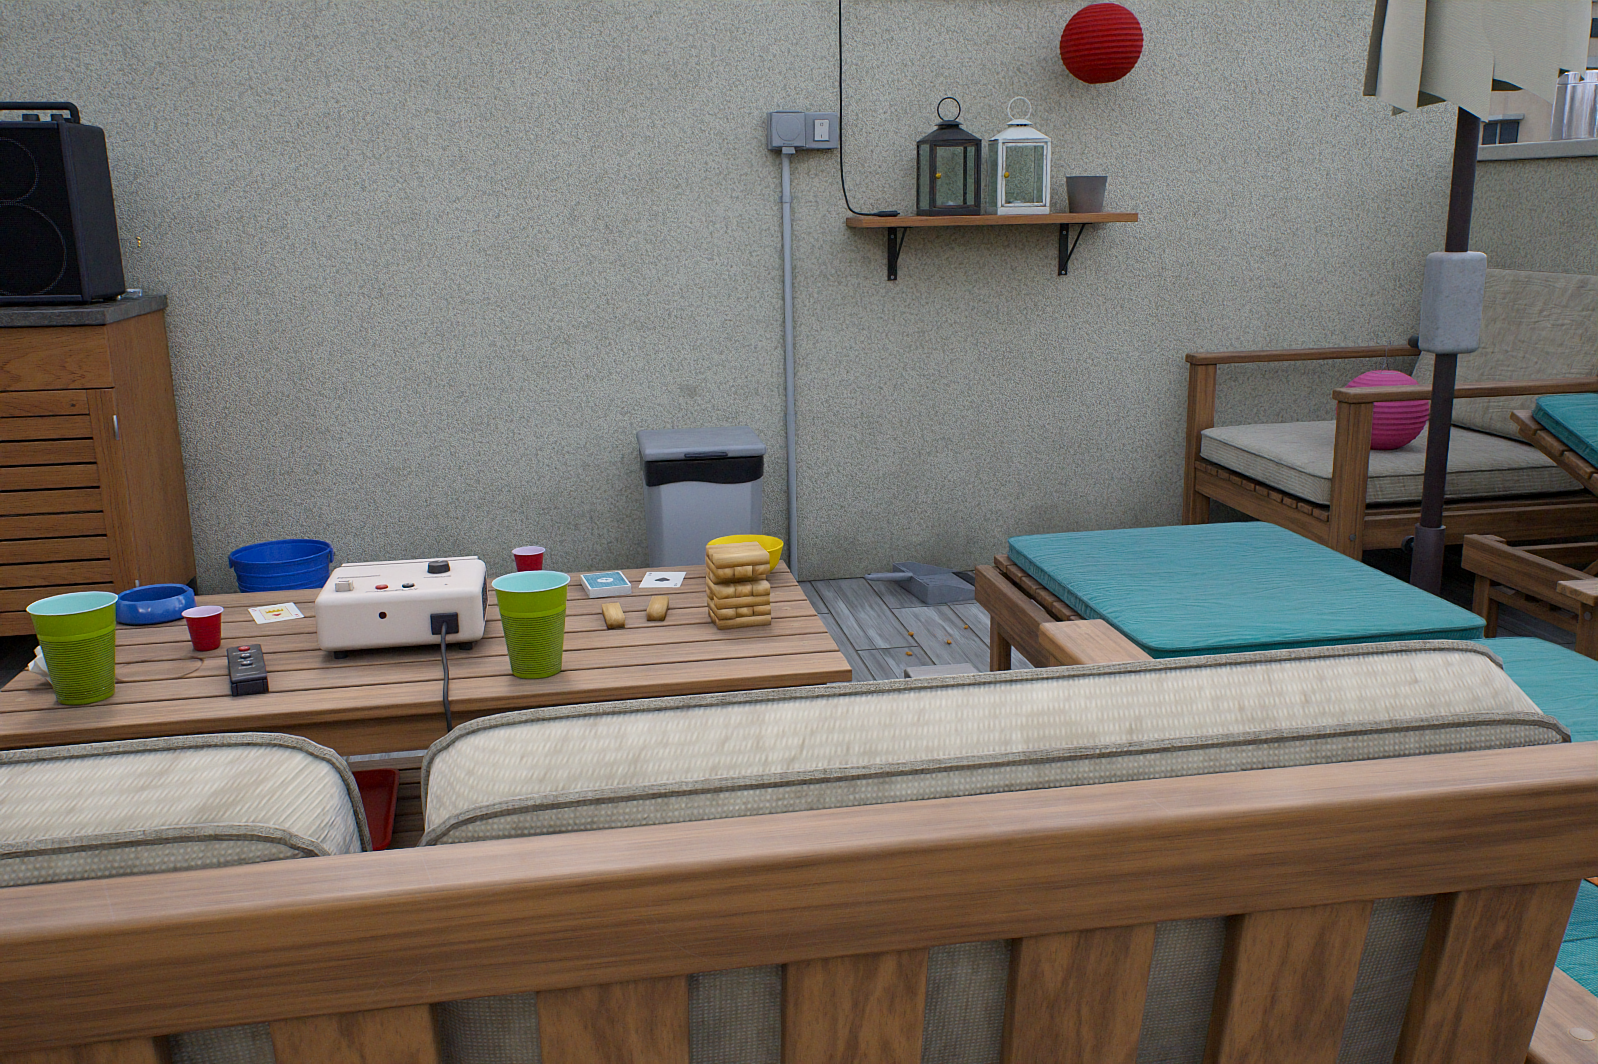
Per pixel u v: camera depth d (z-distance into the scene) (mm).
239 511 3428
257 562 3164
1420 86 2374
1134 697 623
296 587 3209
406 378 3426
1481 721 620
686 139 3415
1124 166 3625
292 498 3443
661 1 3333
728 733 590
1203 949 642
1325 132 3701
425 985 529
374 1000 528
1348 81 3681
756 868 533
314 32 3216
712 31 3369
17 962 493
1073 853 558
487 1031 597
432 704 1680
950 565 3792
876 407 3654
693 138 3417
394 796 2025
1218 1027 637
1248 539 2564
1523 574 2674
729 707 604
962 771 579
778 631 1922
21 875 515
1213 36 3589
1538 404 2680
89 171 2957
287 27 3204
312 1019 536
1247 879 581
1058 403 3741
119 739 1649
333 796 572
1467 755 606
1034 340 3689
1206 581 2302
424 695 1696
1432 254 2513
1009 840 550
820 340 3587
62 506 2925
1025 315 3669
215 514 3420
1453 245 2494
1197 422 3704
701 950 546
